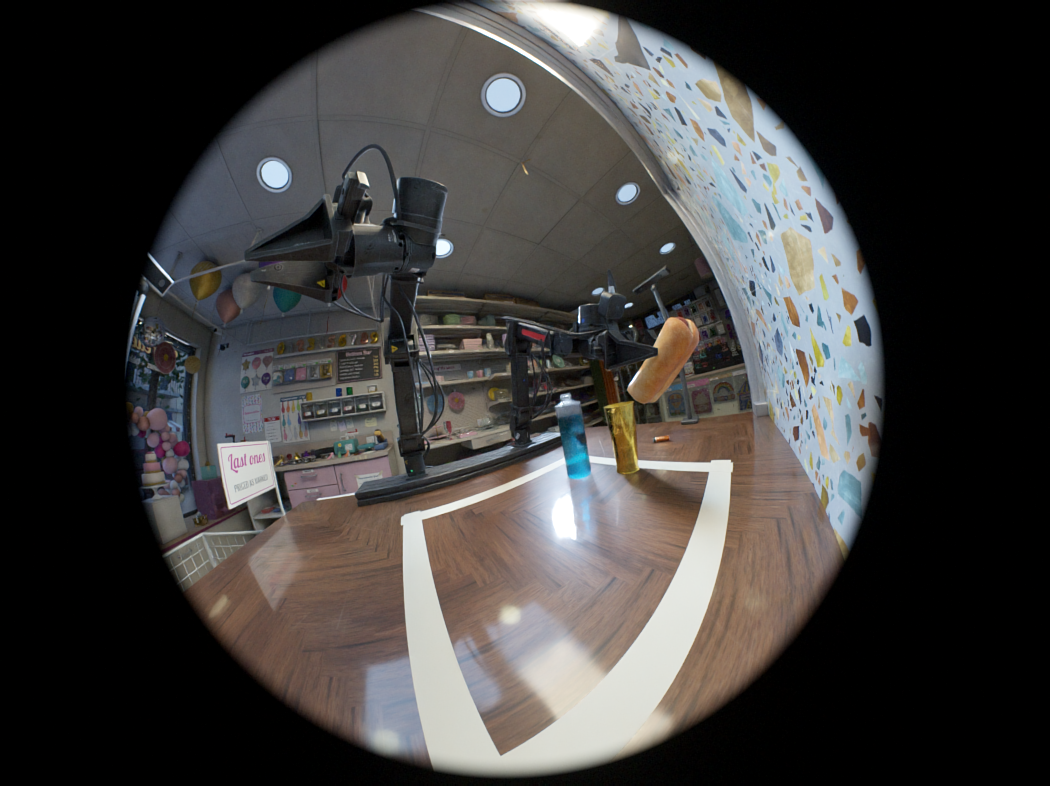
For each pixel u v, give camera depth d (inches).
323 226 3.67
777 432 6.69
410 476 19.22
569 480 15.61
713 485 6.99
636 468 13.15
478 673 2.16
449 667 2.30
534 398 25.74
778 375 6.26
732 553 2.91
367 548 8.41
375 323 74.03
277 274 3.48
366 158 19.46
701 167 4.16
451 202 38.51
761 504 3.62
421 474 19.84
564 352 16.72
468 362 90.87
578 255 69.09
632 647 2.03
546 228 53.67
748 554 2.38
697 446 12.40
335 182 20.93
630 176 31.23
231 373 34.87
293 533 8.07
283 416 47.54
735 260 8.03
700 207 8.96
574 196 40.72
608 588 4.49
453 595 5.45
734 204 3.75
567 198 41.52
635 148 9.70
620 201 40.86
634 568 4.90
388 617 3.90
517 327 24.10
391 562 7.40
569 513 10.58
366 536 9.77
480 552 8.38
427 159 24.98
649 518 7.40
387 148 19.35
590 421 113.86
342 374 63.53
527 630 3.60
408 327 15.75
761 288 5.53
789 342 3.95
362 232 4.84
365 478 45.14
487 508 13.56
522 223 50.56
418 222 6.21
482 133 21.61
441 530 10.93
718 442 11.06
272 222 19.10
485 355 86.44
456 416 83.19
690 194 9.08
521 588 5.59
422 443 22.06
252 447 10.19
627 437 13.29
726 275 12.27
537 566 6.73
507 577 6.34
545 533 9.16
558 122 19.48
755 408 11.06
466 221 46.19
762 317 6.97
